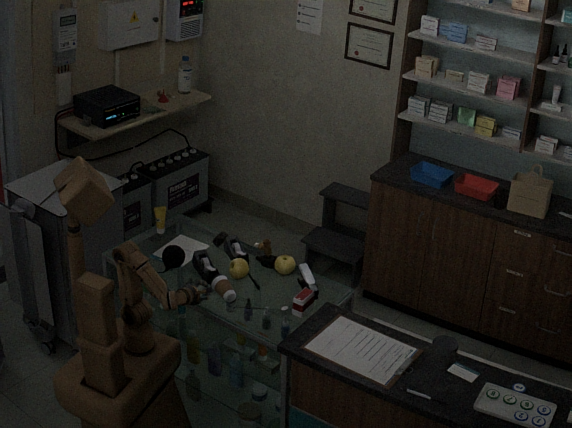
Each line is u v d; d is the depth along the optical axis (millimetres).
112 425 1881
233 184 4845
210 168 4909
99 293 1845
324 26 4353
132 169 4344
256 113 4663
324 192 4282
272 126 4627
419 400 1913
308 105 4488
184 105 4248
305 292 2379
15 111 3383
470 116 3945
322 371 1995
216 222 4598
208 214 4678
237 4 4589
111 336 1913
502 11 3654
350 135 4400
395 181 3803
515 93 3819
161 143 4574
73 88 3750
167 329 2577
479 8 3699
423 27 3911
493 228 3625
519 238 3578
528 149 3745
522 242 3575
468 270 3719
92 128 3668
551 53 3816
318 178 4547
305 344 2073
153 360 2125
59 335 3005
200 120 4873
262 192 4752
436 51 4069
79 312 2013
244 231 4557
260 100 4632
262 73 4592
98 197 1922
